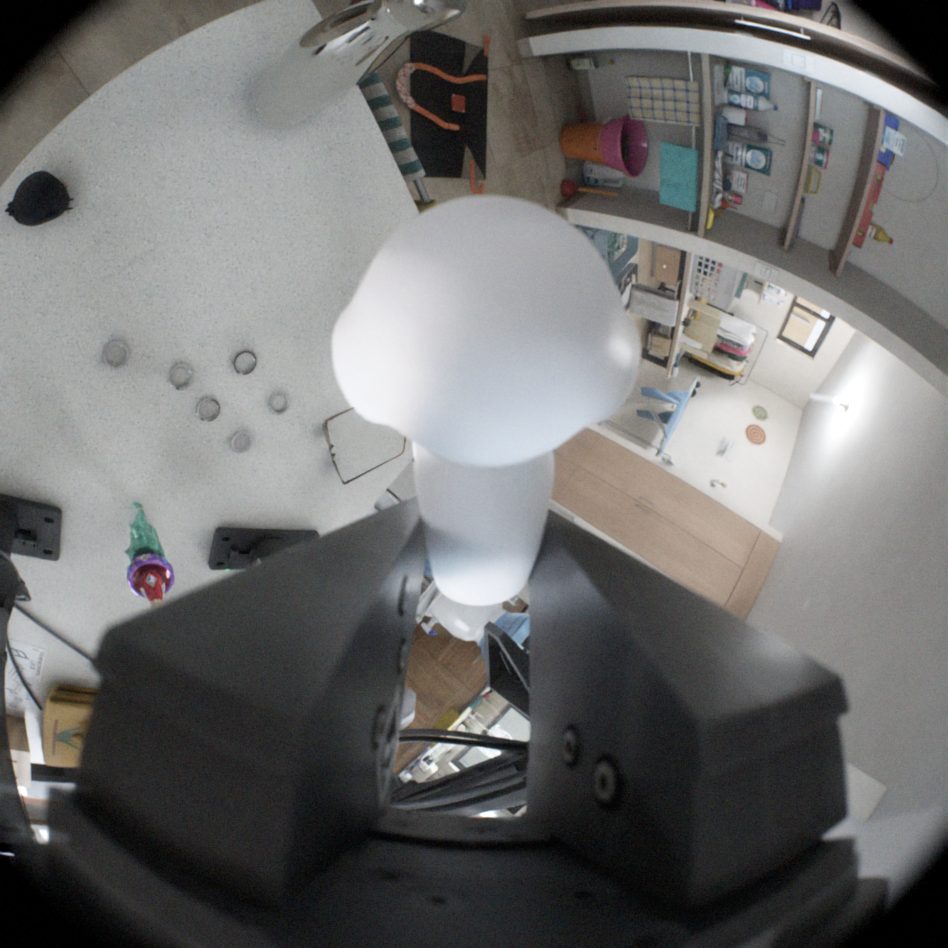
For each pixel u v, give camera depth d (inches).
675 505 109.64
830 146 19.64
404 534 2.65
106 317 7.40
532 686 2.98
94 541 10.03
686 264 55.69
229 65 4.62
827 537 59.40
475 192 47.34
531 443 2.23
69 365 6.85
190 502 14.01
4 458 5.20
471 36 25.40
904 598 23.06
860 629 31.04
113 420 9.35
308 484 19.78
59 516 7.93
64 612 8.91
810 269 36.49
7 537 5.10
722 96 23.99
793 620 56.67
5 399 4.71
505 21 24.99
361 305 2.02
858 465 55.23
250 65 5.16
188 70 3.69
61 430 7.40
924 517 24.20
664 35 16.90
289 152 9.10
